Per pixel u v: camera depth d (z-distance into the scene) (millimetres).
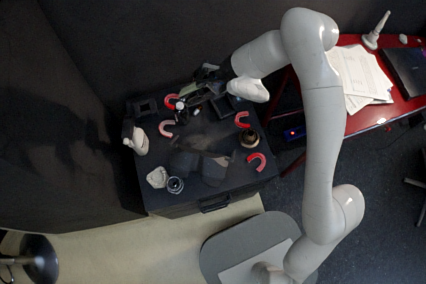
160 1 565
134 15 579
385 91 735
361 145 1490
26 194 409
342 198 370
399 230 1278
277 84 1197
